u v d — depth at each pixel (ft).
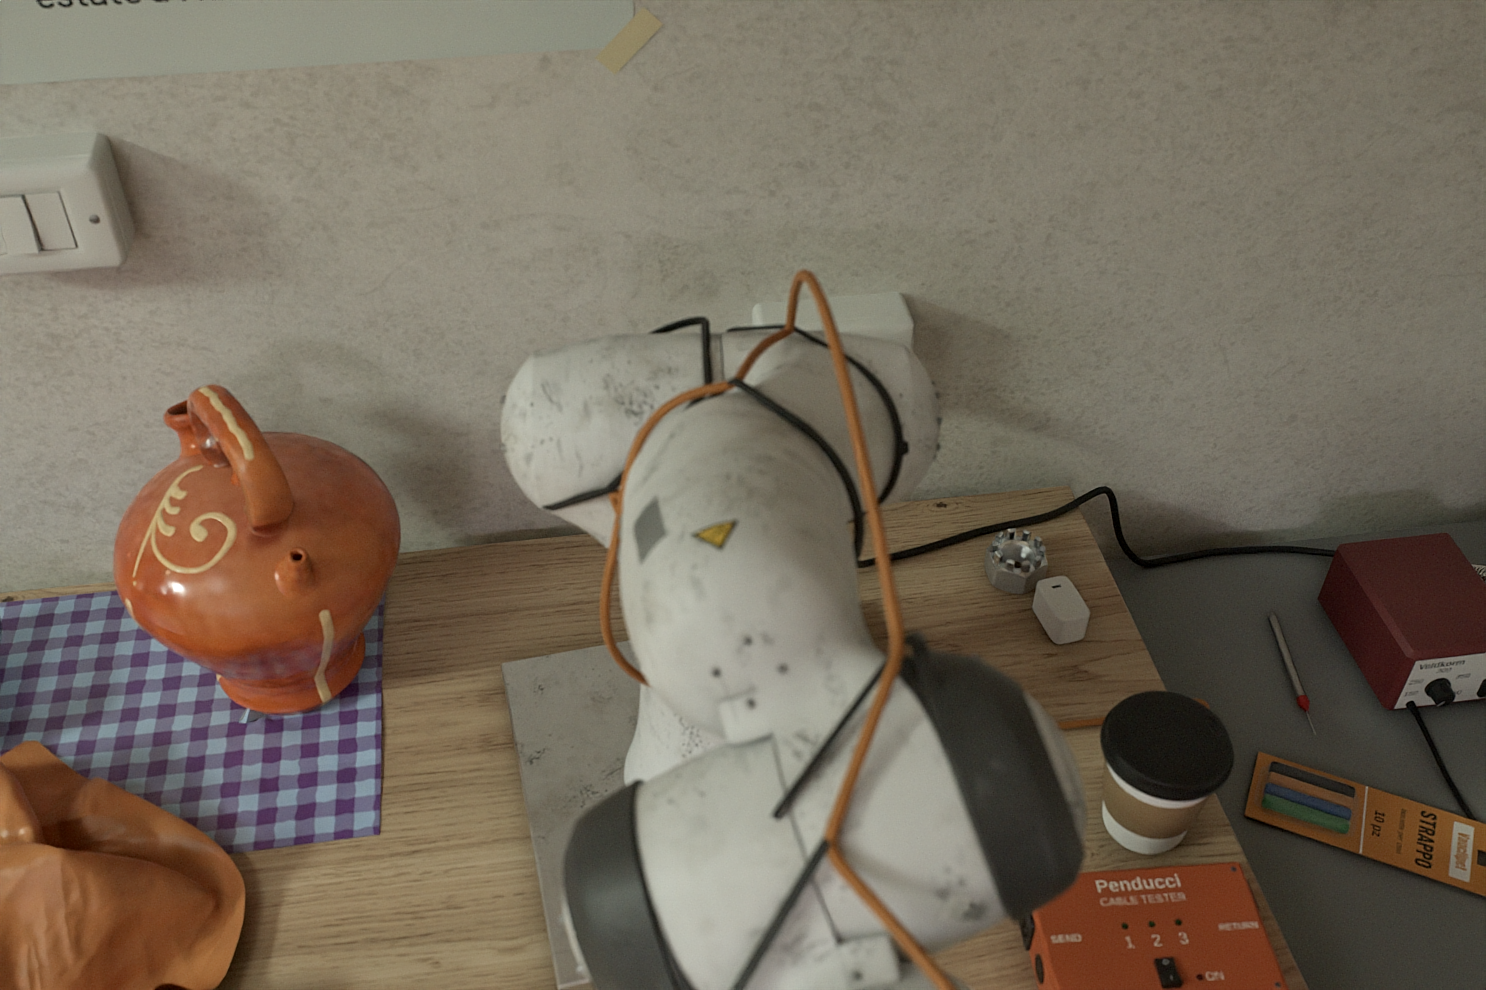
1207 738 3.390
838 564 2.107
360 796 3.647
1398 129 3.948
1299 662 4.433
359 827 3.582
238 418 3.296
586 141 3.606
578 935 1.964
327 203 3.608
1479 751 4.195
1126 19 3.613
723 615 1.990
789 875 1.884
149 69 3.321
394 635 4.041
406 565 4.238
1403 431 4.712
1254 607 4.597
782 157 3.718
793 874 1.883
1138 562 4.687
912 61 3.599
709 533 2.057
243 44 3.316
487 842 3.557
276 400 3.967
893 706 1.959
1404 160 4.018
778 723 2.001
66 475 4.024
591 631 4.058
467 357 3.971
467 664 3.967
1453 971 3.692
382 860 3.518
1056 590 4.051
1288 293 4.263
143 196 3.522
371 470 3.704
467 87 3.467
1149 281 4.157
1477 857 3.937
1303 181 4.012
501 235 3.741
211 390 3.379
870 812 1.886
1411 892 3.857
